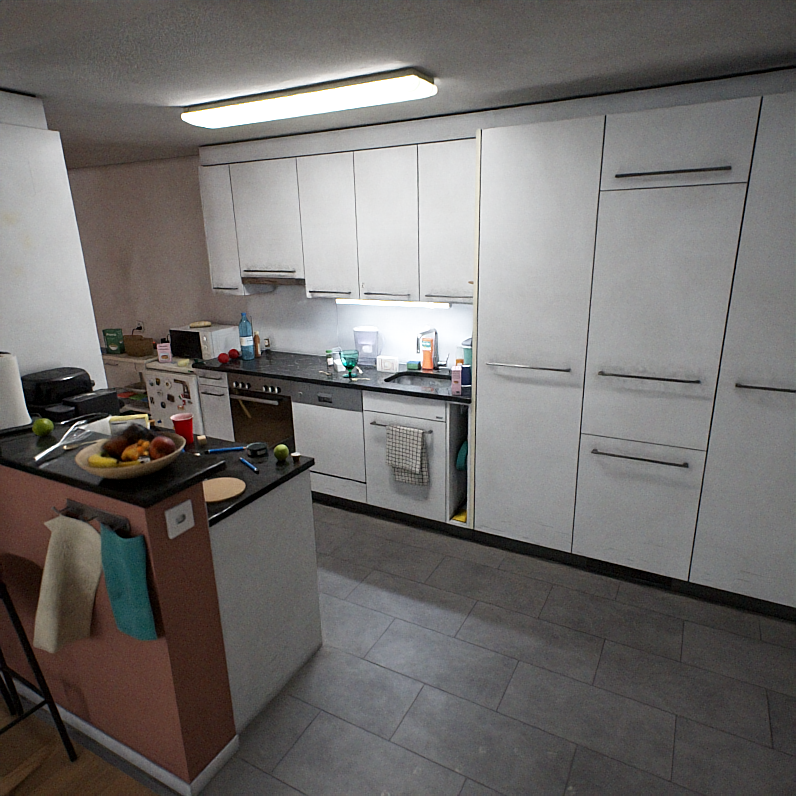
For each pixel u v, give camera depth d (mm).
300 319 4149
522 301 2740
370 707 2180
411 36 1751
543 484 2949
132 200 4662
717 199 2256
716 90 2370
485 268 2785
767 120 2118
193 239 4454
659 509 2695
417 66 2069
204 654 1819
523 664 2374
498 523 3144
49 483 1752
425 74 2177
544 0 1507
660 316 2467
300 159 3394
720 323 2366
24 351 2439
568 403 2768
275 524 2111
